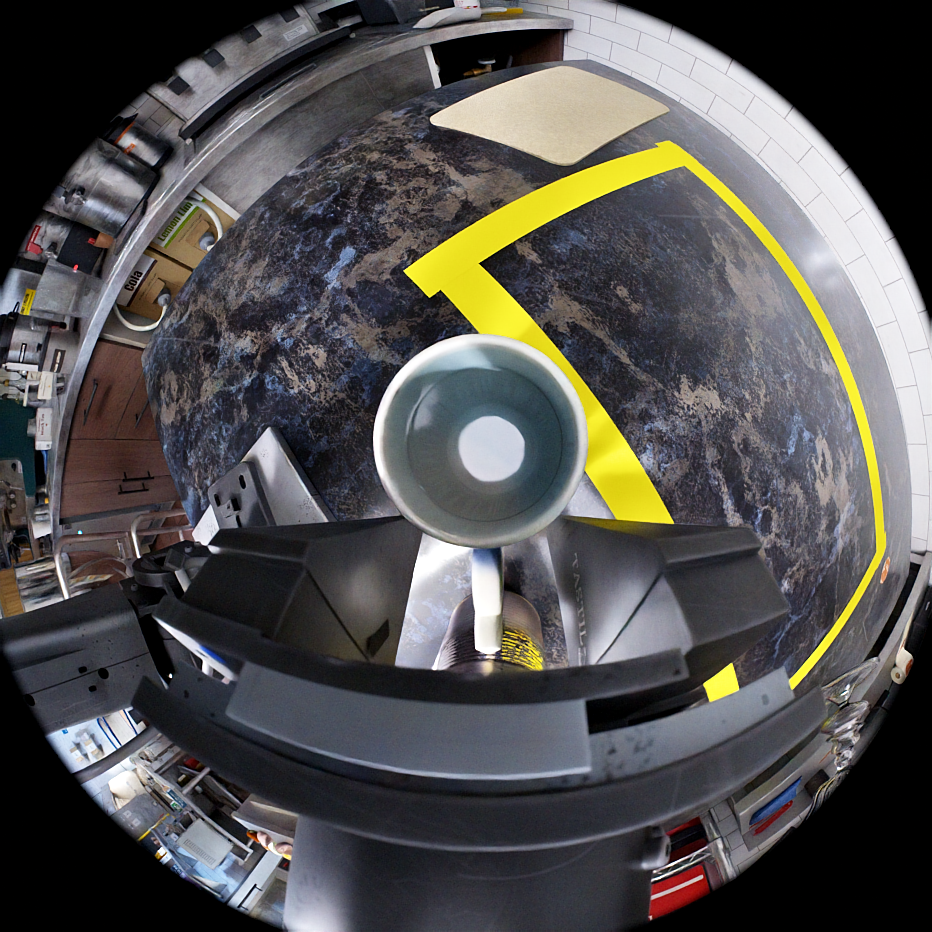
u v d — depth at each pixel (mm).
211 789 902
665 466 206
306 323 244
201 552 154
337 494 245
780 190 136
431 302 226
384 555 85
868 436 146
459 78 472
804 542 180
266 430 238
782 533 186
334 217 236
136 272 373
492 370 132
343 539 59
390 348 233
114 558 522
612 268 203
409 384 102
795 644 178
